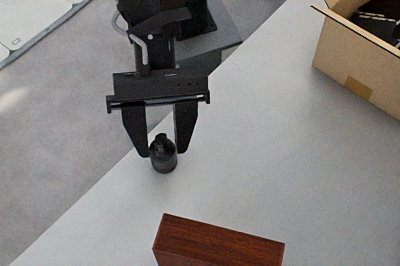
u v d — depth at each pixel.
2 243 1.519
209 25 1.036
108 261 0.730
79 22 1.936
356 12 0.879
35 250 0.741
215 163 0.803
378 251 0.730
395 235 0.741
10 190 1.601
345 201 0.767
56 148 1.671
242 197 0.773
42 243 0.746
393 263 0.721
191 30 1.014
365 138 0.819
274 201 0.769
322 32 0.814
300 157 0.805
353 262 0.722
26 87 1.793
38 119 1.727
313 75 0.882
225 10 1.060
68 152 1.663
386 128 0.827
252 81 0.879
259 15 1.935
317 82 0.875
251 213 0.760
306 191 0.776
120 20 1.938
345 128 0.829
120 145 1.671
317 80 0.877
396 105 0.812
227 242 0.587
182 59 1.001
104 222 0.759
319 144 0.815
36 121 1.724
